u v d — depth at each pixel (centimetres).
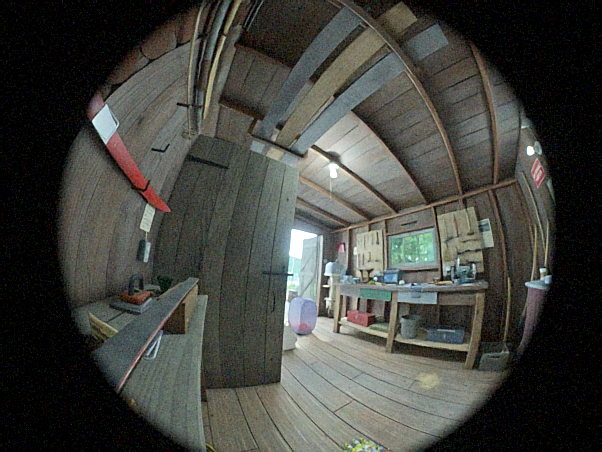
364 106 98.8
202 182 92.6
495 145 63.0
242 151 114.4
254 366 84.1
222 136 149.6
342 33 35.2
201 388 49.2
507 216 84.9
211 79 55.9
